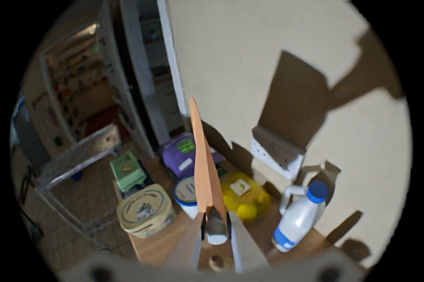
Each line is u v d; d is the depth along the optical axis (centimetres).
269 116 35.6
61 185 187.7
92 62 333.0
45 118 142.4
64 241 111.8
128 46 121.4
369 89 14.1
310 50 19.8
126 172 48.3
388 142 13.6
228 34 32.3
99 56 337.6
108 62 147.0
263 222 41.6
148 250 38.1
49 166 76.7
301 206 24.8
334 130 23.0
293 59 23.5
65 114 224.8
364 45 11.1
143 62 134.9
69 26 106.8
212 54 41.0
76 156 80.1
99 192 172.8
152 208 40.3
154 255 36.9
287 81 27.1
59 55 247.9
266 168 45.4
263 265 5.4
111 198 164.4
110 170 204.0
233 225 10.5
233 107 45.5
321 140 26.3
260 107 36.7
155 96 160.4
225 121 52.5
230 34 31.9
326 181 28.5
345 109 19.5
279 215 42.3
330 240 31.8
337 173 25.4
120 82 143.8
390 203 14.1
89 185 183.9
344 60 15.7
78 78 327.1
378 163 16.4
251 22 25.6
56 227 125.0
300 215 24.6
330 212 29.8
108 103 386.7
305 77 23.4
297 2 15.7
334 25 13.5
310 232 35.7
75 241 115.3
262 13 22.4
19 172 180.1
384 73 10.2
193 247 7.4
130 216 38.5
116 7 114.3
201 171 15.8
